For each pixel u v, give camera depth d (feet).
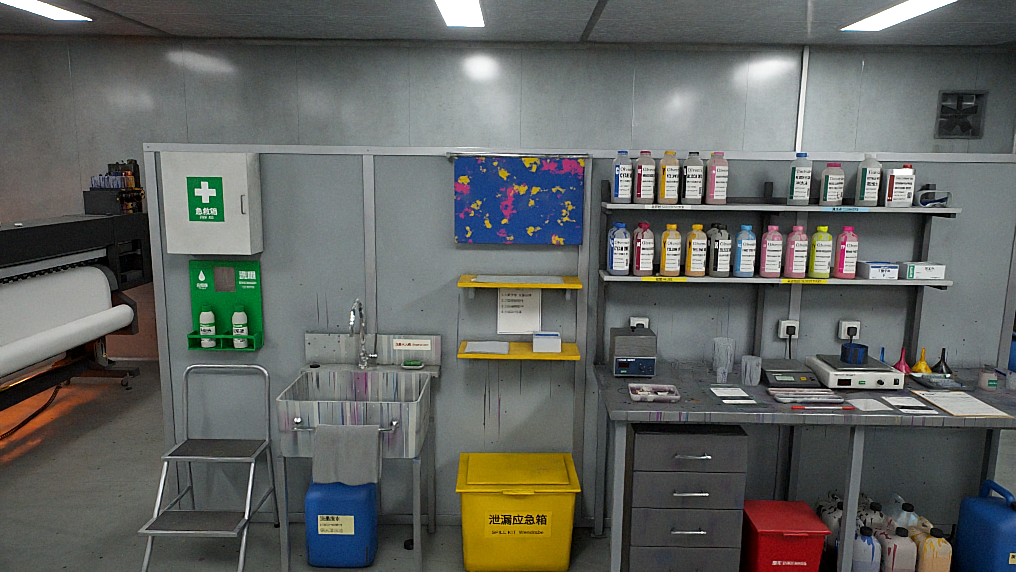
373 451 9.183
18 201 20.372
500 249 10.935
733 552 9.469
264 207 10.857
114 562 10.508
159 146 10.695
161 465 13.859
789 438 11.416
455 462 11.536
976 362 11.175
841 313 11.060
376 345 10.928
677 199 10.371
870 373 9.784
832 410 9.045
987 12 15.265
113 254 17.887
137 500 12.424
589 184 10.735
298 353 11.246
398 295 11.072
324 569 10.377
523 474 10.436
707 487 9.315
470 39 19.168
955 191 10.726
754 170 10.698
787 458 11.474
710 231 10.860
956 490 11.541
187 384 11.132
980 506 10.036
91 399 17.635
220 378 11.327
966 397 9.599
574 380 11.283
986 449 11.195
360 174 10.759
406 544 10.949
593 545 11.127
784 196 10.760
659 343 11.167
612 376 10.374
